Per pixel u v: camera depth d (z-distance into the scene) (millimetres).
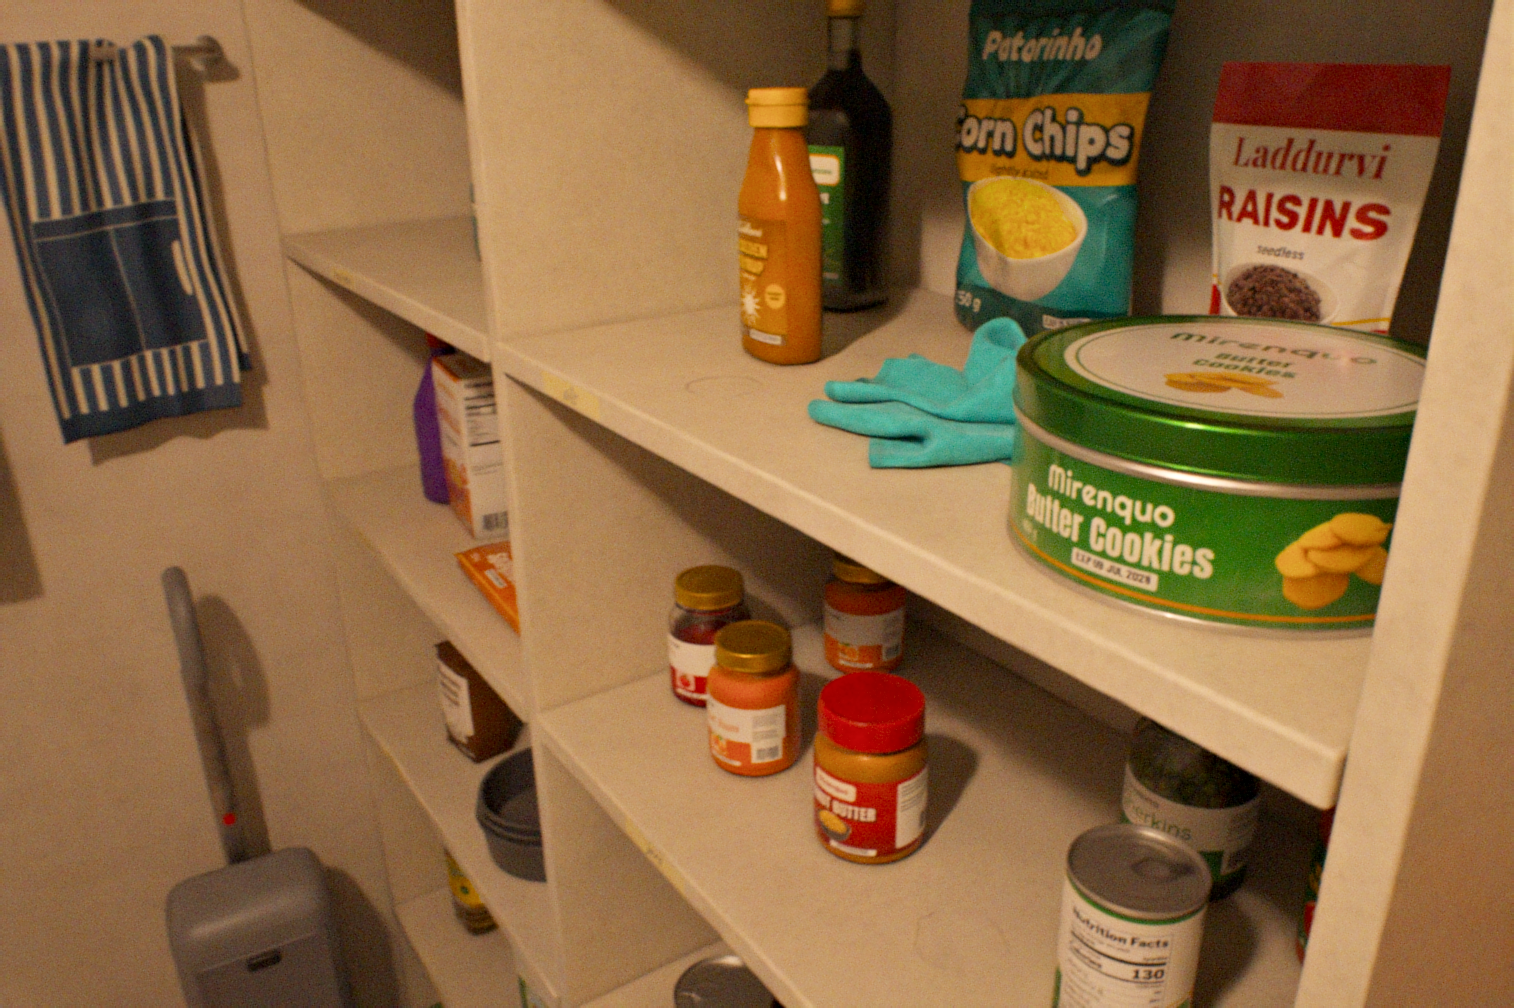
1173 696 398
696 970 1003
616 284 907
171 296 1347
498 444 1305
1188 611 425
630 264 908
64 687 1453
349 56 1381
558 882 1055
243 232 1412
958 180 961
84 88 1224
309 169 1394
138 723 1519
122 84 1244
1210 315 556
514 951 1518
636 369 782
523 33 807
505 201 837
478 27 789
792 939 731
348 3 1362
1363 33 662
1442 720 331
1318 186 605
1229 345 503
